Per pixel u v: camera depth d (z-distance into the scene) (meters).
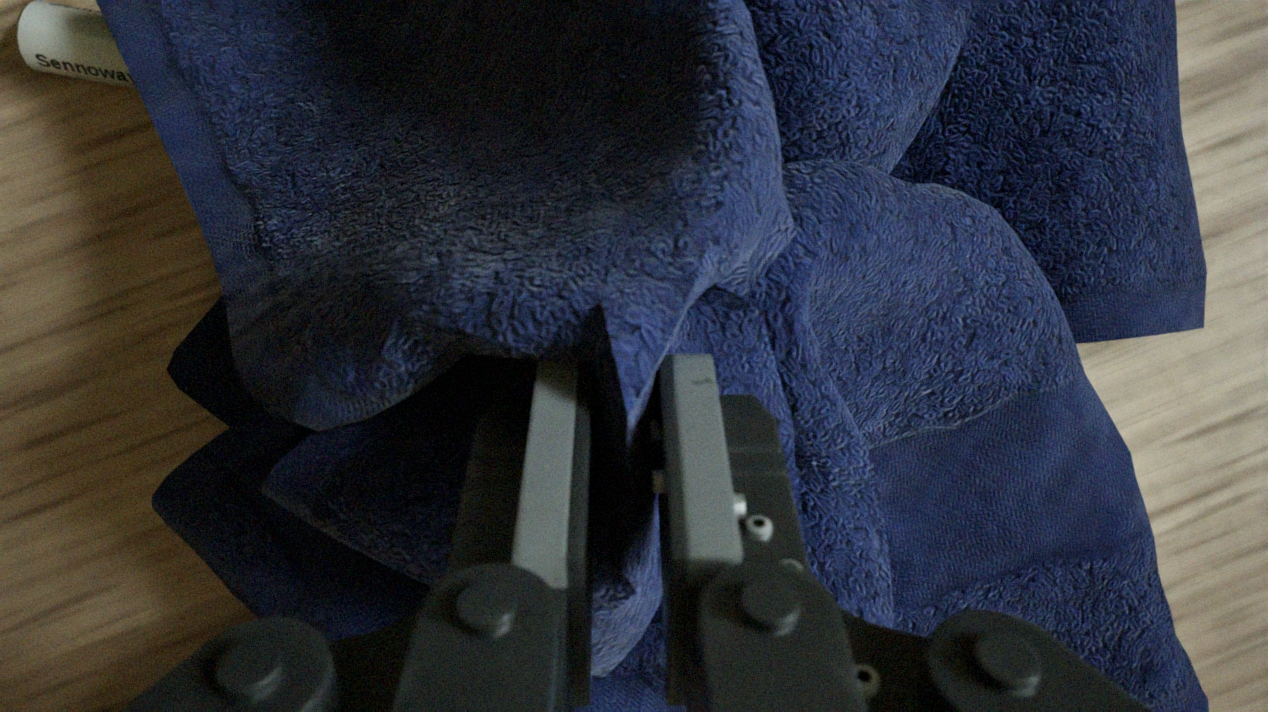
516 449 0.105
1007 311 0.167
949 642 0.076
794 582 0.082
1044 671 0.074
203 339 0.196
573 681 0.096
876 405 0.171
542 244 0.118
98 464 0.199
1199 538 0.202
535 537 0.088
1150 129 0.183
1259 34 0.206
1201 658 0.202
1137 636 0.181
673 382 0.109
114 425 0.200
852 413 0.170
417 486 0.127
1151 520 0.202
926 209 0.155
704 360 0.113
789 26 0.157
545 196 0.134
